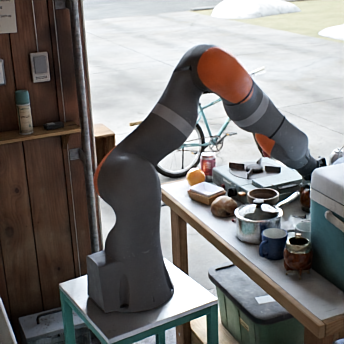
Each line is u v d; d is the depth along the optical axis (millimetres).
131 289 1888
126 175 1789
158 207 1838
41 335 2665
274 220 2143
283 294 1867
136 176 1790
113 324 1839
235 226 2311
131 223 1816
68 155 2830
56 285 2999
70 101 2769
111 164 1836
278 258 2057
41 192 2835
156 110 1865
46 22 2630
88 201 2861
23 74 2653
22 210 2825
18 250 2872
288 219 2347
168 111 1845
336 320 1734
